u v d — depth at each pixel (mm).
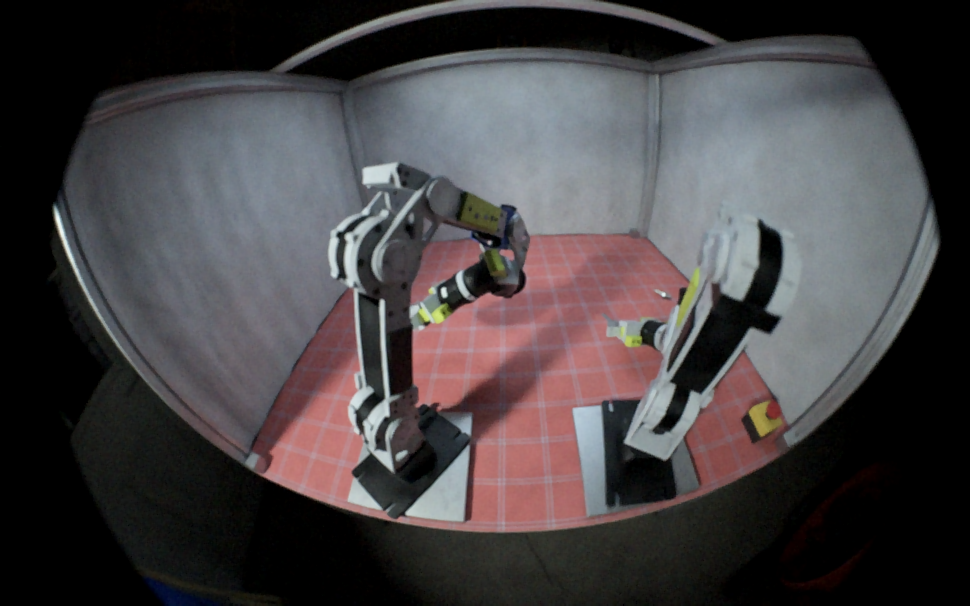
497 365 598
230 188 375
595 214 1094
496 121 878
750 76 280
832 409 181
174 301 250
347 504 336
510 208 415
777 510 500
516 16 962
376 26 348
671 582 482
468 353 635
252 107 365
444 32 1023
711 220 636
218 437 290
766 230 128
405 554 730
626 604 466
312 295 730
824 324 249
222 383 354
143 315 176
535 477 384
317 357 645
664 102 705
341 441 444
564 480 373
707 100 481
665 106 709
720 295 158
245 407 407
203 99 211
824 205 216
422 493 355
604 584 567
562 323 694
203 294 329
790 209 319
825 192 205
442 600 567
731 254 148
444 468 390
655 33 919
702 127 555
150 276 191
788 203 321
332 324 763
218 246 365
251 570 439
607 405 457
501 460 416
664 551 612
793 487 536
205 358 319
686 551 574
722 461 321
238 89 289
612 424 423
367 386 325
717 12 634
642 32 936
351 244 211
